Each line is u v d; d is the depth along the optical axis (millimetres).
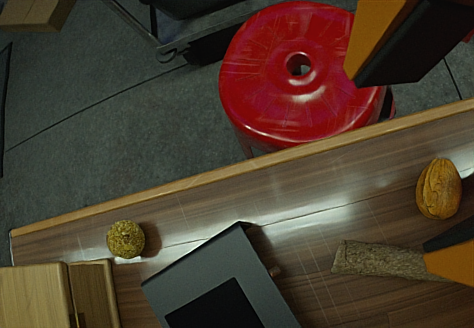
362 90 544
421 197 211
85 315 256
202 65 1191
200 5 937
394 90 971
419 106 938
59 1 1437
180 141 1161
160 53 1023
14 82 1578
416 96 946
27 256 343
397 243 233
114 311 287
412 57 59
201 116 1154
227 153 1101
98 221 316
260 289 229
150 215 299
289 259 256
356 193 250
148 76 1258
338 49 569
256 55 615
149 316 283
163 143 1181
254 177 276
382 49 56
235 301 234
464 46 914
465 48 912
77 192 1271
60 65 1455
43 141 1394
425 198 206
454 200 198
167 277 251
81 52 1420
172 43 963
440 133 236
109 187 1223
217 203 282
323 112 559
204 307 240
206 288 240
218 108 1139
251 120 593
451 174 202
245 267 235
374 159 250
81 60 1408
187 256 250
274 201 268
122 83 1294
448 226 223
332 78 564
